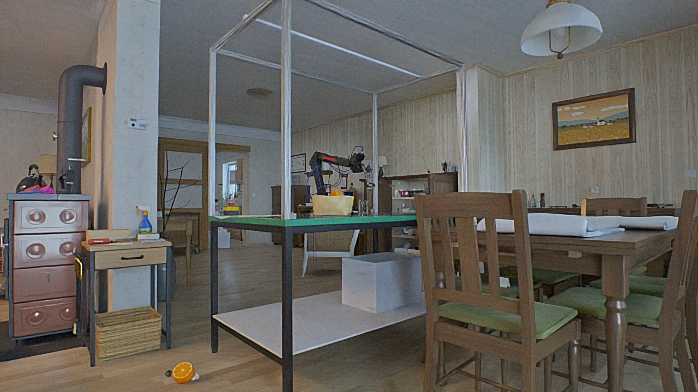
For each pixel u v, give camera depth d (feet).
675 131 11.334
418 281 8.212
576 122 13.431
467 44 12.655
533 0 9.838
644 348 5.803
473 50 13.153
